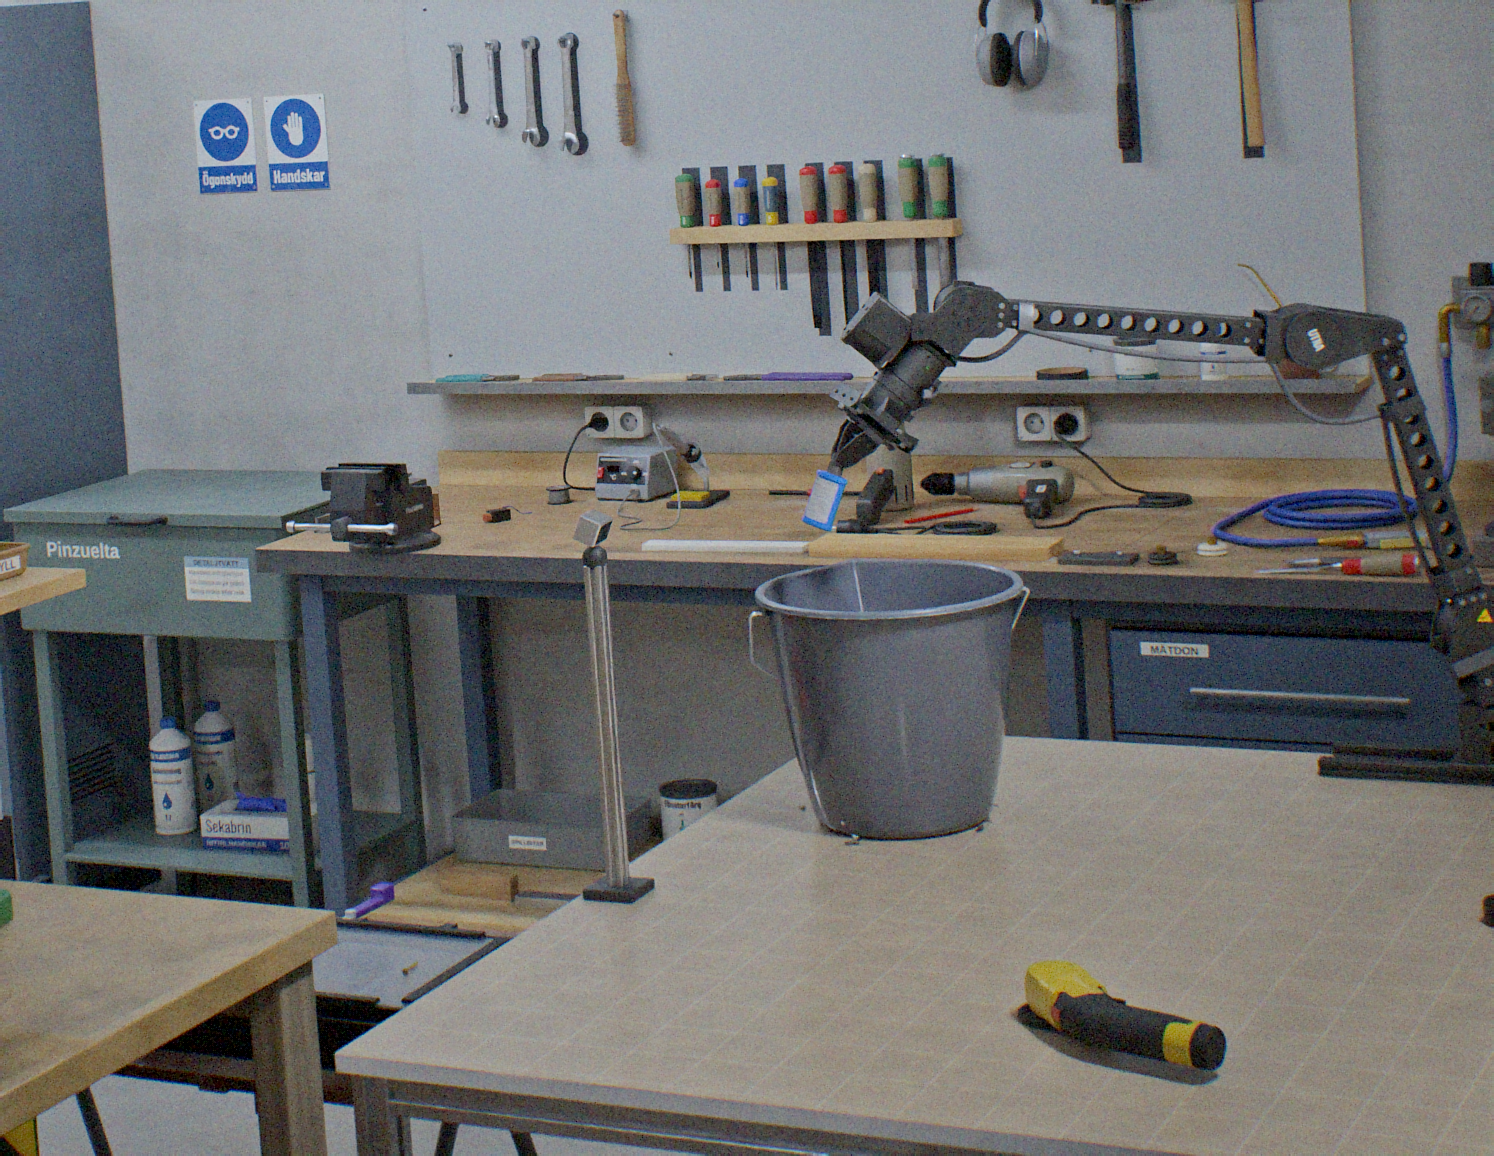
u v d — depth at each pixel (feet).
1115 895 10.682
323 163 21.237
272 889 22.037
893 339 11.654
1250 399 18.266
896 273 19.168
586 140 20.131
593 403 20.403
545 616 20.734
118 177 22.103
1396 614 15.837
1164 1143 8.437
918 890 10.899
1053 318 18.703
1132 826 11.509
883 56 19.075
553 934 10.691
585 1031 9.672
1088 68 18.450
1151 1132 8.522
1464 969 9.677
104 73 22.076
